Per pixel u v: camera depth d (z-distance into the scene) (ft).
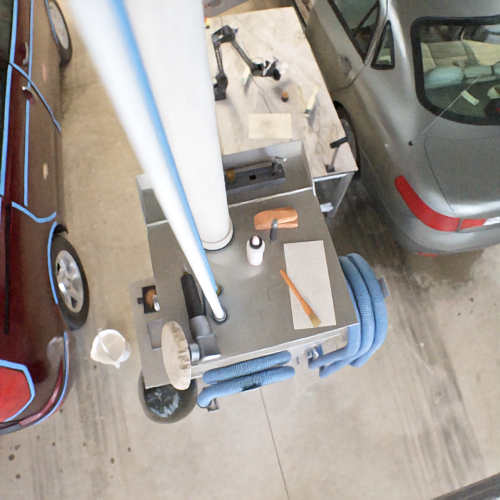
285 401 9.063
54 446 8.567
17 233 6.561
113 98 0.906
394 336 9.625
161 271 4.060
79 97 12.177
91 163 11.278
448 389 9.158
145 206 4.320
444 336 9.625
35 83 8.498
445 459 8.577
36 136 8.073
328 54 9.576
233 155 4.297
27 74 8.148
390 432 8.811
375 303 4.312
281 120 8.704
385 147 8.159
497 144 7.563
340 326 3.885
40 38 9.422
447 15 7.532
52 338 7.013
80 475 8.362
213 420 8.887
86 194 10.913
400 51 7.651
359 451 8.661
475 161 7.466
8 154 6.871
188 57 1.754
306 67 9.302
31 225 7.084
